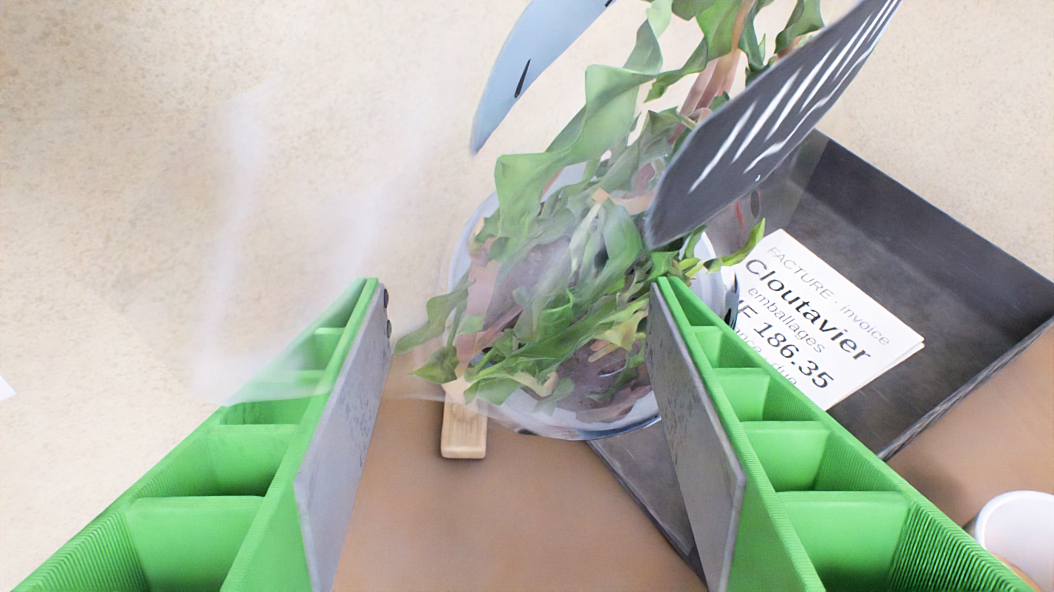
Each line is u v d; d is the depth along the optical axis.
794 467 0.091
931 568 0.075
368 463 0.497
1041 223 0.573
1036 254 0.587
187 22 0.333
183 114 0.359
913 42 0.596
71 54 0.314
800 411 0.095
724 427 0.090
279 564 0.076
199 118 0.366
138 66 0.333
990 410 0.541
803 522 0.078
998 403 0.546
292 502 0.081
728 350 0.112
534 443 0.511
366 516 0.472
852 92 0.661
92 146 0.344
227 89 0.364
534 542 0.464
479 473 0.494
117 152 0.353
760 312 0.584
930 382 0.551
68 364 0.416
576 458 0.504
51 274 0.374
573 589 0.446
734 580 0.087
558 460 0.503
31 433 0.432
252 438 0.088
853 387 0.540
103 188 0.360
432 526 0.469
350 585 0.444
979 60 0.560
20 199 0.341
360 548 0.458
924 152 0.628
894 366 0.560
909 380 0.552
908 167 0.647
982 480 0.504
